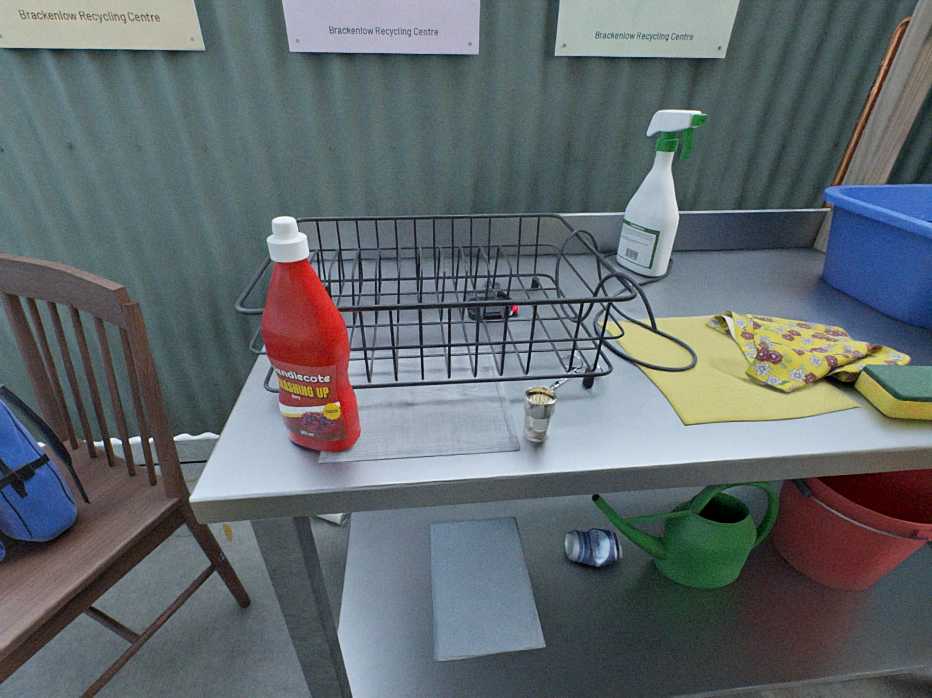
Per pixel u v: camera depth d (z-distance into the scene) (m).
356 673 0.854
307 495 0.431
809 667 0.872
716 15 1.091
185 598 1.017
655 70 1.147
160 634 1.148
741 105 1.221
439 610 0.943
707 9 1.083
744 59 1.156
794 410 0.535
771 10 1.119
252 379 0.576
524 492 0.460
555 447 0.481
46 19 0.971
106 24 0.985
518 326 0.699
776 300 0.785
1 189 1.136
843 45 1.167
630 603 0.971
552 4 1.068
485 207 1.292
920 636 0.921
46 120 1.077
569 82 1.146
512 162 1.240
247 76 1.075
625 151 1.256
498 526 1.113
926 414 0.520
